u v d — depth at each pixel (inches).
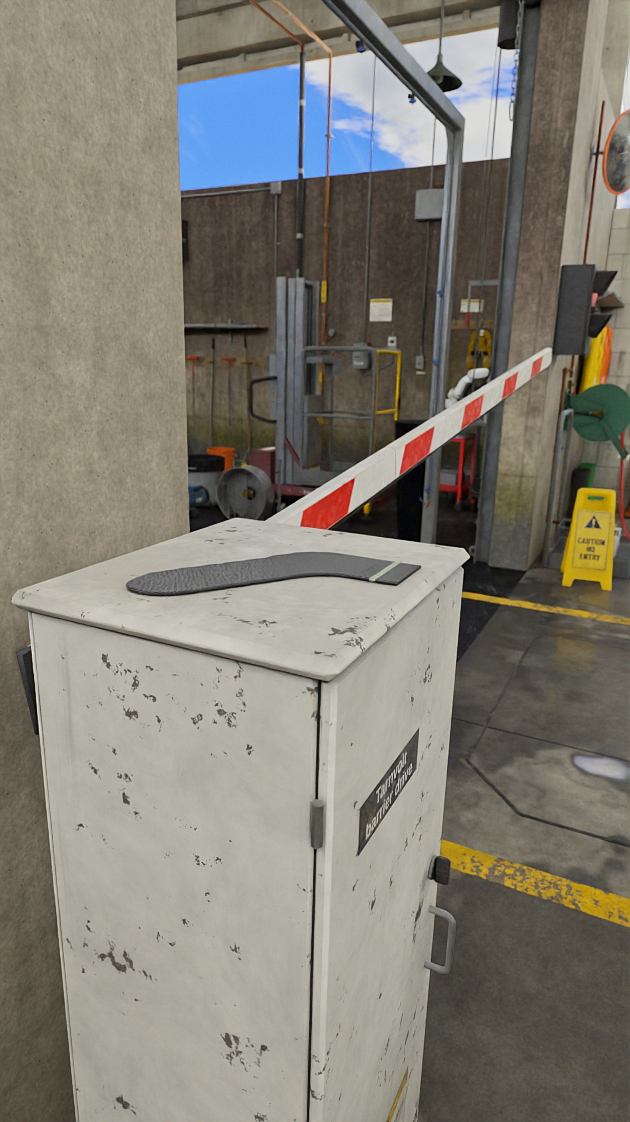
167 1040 28.05
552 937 65.14
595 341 207.57
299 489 245.12
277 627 22.47
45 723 26.78
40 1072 41.79
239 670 21.94
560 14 149.45
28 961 39.56
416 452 70.36
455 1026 56.16
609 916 67.77
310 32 248.65
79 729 25.99
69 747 26.48
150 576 26.92
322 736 21.11
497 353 175.24
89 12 34.04
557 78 152.41
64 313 35.29
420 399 282.49
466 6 247.08
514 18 158.90
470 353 266.12
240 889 24.20
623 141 170.78
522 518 178.03
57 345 35.19
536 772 91.57
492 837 78.75
